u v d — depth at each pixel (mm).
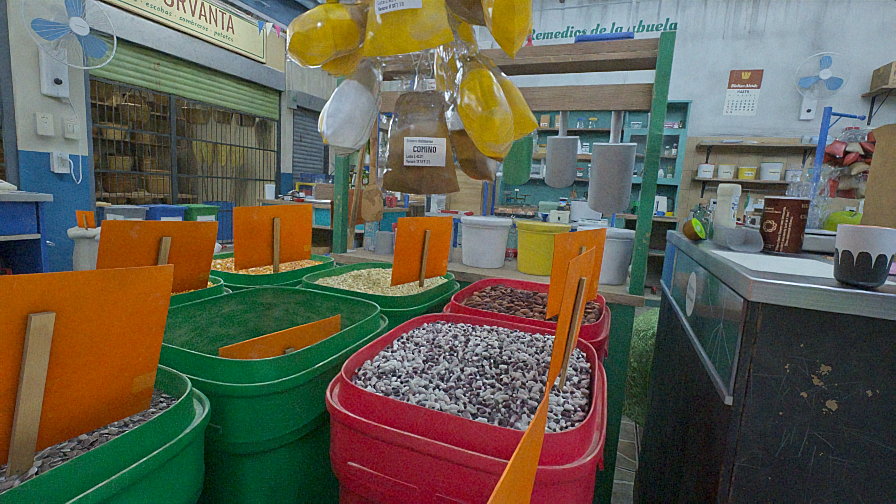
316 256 1302
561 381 520
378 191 1504
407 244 915
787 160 3989
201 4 5208
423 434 435
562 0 4539
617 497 1439
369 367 559
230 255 1245
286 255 1077
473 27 4993
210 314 776
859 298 475
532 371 552
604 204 1220
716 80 4137
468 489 415
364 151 1543
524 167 1293
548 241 1293
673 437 902
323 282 1024
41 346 316
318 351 591
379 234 1514
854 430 505
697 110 4223
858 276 488
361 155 1541
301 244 1104
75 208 2436
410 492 440
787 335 521
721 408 592
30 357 311
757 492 551
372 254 1514
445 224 1018
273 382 520
